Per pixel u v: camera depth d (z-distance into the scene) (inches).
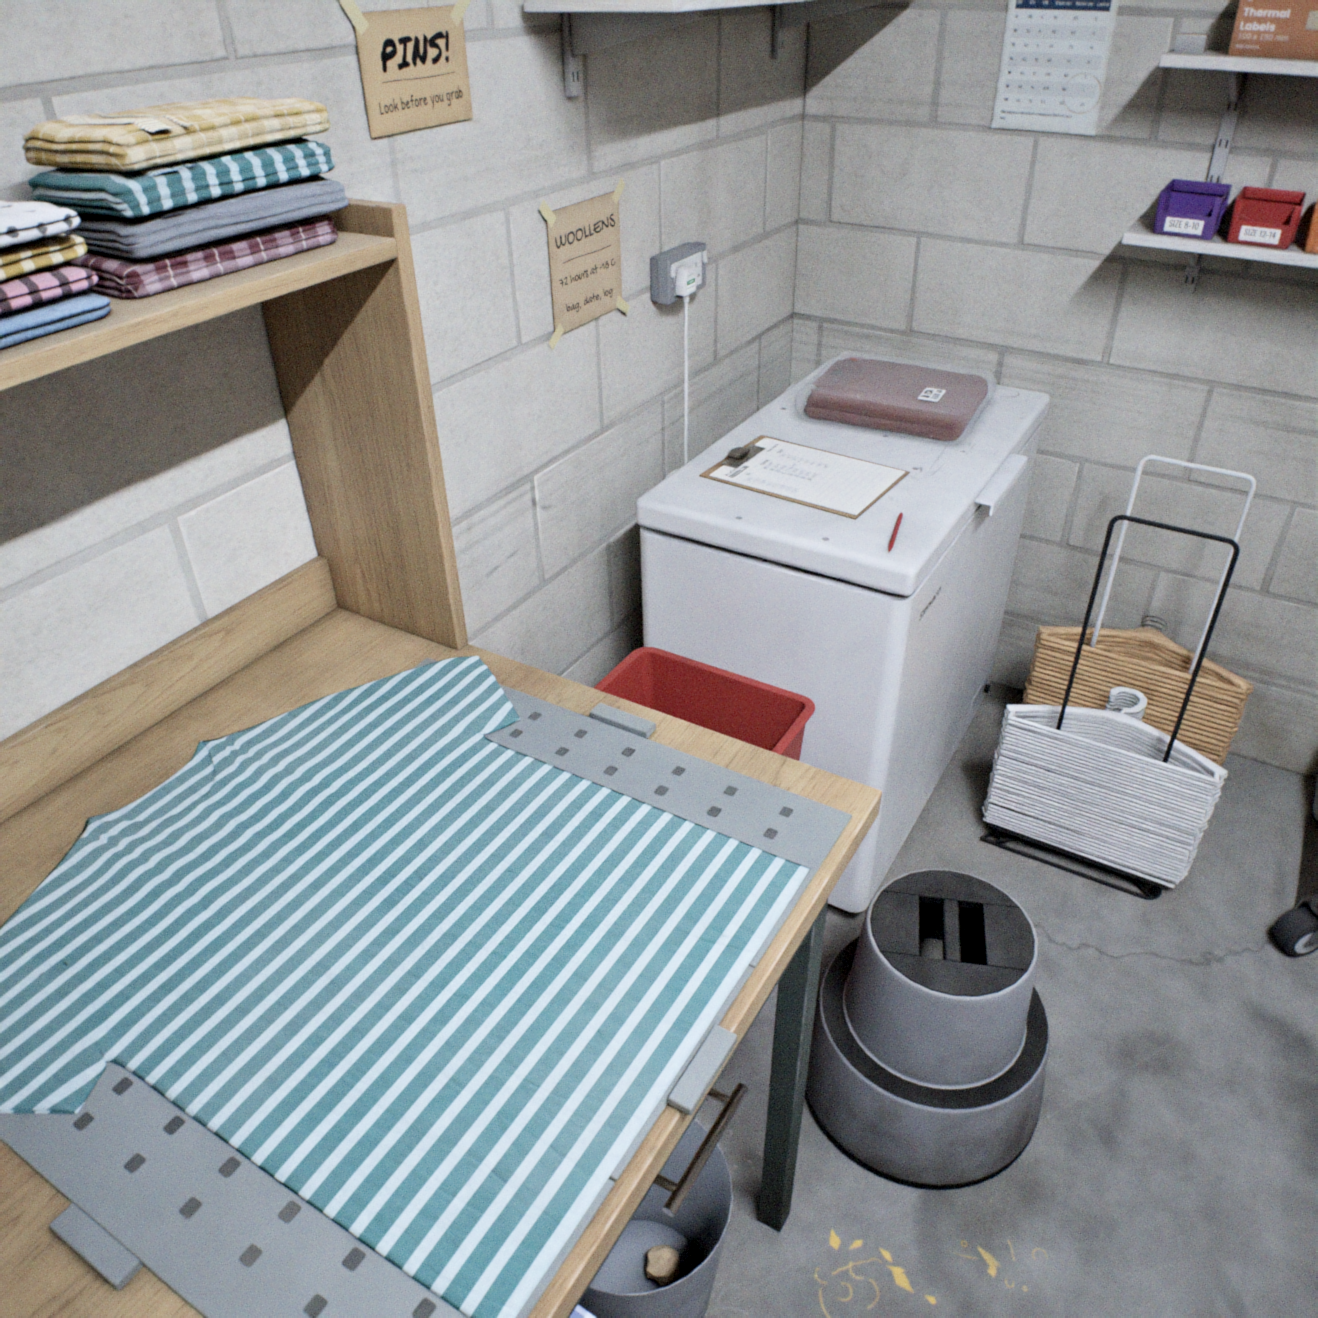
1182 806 78.84
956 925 62.65
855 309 96.43
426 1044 33.60
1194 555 91.37
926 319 93.37
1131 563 94.89
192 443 46.87
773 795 43.51
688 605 74.20
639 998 34.98
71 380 41.07
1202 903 83.76
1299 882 85.32
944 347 93.86
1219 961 78.88
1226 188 75.07
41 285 31.02
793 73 86.19
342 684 50.89
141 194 32.98
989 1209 63.63
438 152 54.58
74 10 36.80
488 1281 27.41
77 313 31.85
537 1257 27.88
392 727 47.42
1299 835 89.85
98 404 42.37
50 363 30.82
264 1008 34.82
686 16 55.95
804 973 48.29
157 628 48.09
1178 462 78.19
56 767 44.50
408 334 43.70
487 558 68.95
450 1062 33.04
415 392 45.25
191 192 34.52
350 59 48.03
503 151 58.86
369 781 44.39
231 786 44.23
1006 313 89.41
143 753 46.70
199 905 38.67
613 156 67.94
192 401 46.23
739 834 41.64
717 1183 56.42
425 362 44.95
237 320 47.03
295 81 45.83
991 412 84.02
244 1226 28.85
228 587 50.99
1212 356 82.49
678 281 75.83
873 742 71.67
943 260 89.92
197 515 48.19
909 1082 62.54
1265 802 93.44
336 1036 33.88
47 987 35.52
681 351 83.42
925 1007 59.31
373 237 41.52
